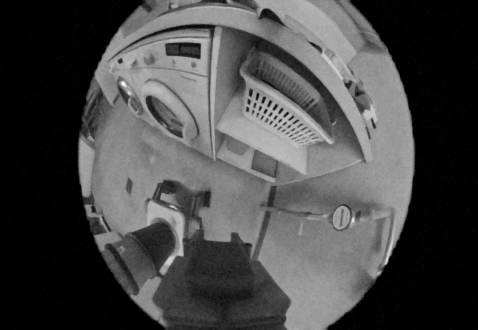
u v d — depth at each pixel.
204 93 0.269
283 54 0.490
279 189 0.821
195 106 0.333
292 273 0.299
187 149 0.826
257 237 0.789
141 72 0.176
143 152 0.648
